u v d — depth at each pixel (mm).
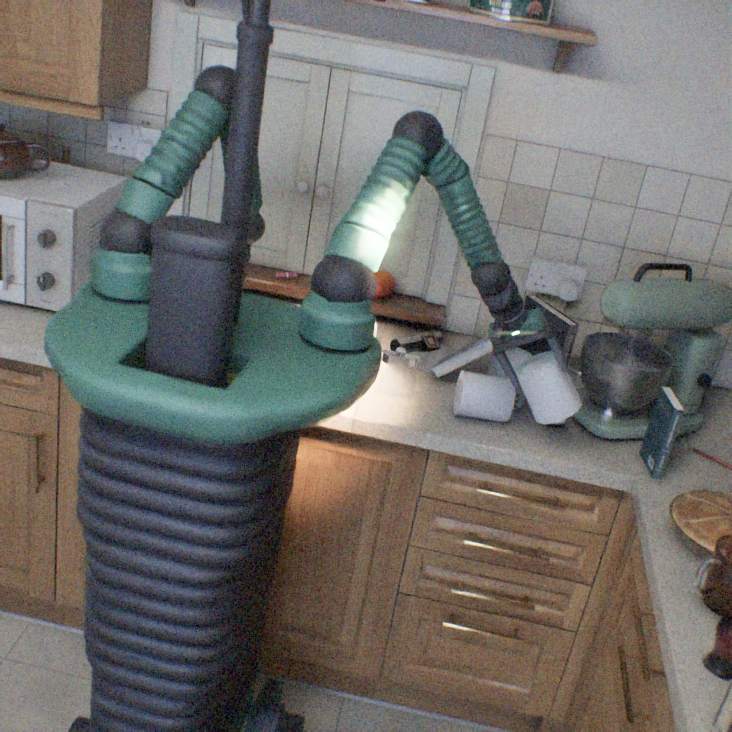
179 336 1455
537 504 2096
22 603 2604
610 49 2270
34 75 2189
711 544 1748
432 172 1713
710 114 2294
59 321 1574
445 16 2110
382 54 2344
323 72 2403
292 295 2556
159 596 1587
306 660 2442
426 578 2286
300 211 2563
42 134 2578
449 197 1742
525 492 2140
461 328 2617
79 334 1535
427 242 2543
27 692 2397
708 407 2436
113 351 1496
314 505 2244
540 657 2323
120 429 1475
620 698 1923
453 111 2392
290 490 1759
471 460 2127
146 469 1501
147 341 1487
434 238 2531
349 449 2165
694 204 2381
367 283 1594
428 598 2307
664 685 1666
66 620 2603
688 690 1456
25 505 2388
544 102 2345
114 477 1532
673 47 2246
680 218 2401
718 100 2278
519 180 2426
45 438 2285
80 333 1538
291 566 2327
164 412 1402
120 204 1645
